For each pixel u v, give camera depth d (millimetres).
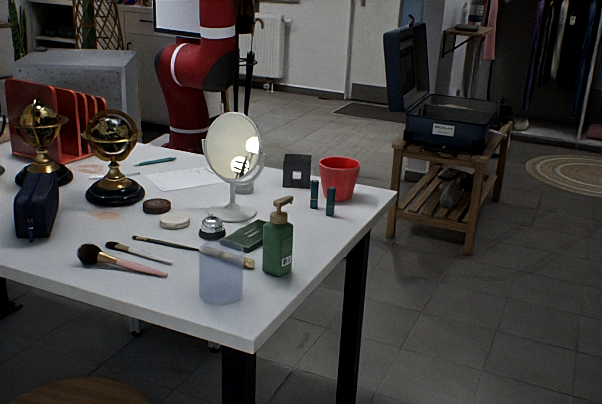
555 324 2710
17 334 2479
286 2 6420
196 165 2003
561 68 5093
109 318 2609
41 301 2707
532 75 5180
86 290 1275
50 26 5432
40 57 3066
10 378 2233
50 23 5426
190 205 1701
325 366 2373
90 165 1961
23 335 2474
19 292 2766
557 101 5656
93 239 1487
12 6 4749
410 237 3465
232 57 2054
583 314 2796
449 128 3153
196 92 2254
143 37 4839
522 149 5114
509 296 2915
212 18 1981
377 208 1737
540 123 5627
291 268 1380
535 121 5686
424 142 3223
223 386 1284
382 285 2959
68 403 1426
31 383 2213
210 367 2338
